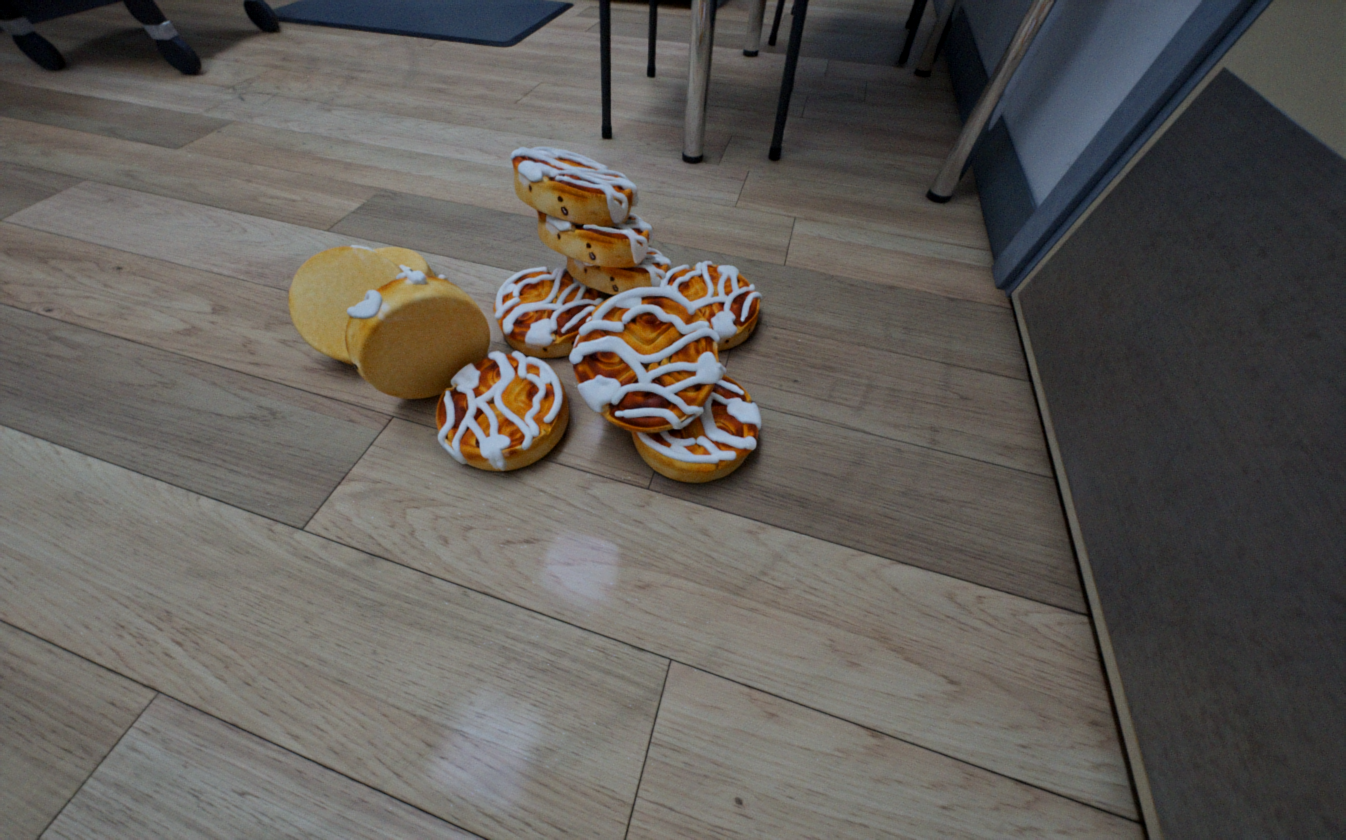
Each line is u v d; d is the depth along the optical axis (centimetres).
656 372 37.2
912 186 75.8
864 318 56.1
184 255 61.9
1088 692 32.6
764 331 54.4
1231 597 26.3
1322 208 27.0
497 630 34.5
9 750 29.8
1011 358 52.3
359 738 30.4
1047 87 62.5
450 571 37.1
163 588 36.0
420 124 87.7
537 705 31.6
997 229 64.8
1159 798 27.2
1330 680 21.6
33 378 48.6
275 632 34.2
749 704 31.9
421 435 44.9
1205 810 25.0
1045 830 28.1
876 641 34.4
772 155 79.8
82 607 35.0
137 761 29.5
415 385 44.1
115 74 101.1
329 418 46.0
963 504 41.2
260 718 31.0
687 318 37.6
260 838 27.4
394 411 46.6
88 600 35.4
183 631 34.1
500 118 89.8
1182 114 38.8
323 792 28.7
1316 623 22.6
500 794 28.8
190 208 68.9
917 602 36.1
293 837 27.5
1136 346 37.2
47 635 33.9
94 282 58.2
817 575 37.3
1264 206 30.2
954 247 65.4
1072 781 29.6
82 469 42.2
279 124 86.9
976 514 40.7
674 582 36.8
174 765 29.4
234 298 56.7
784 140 85.7
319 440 44.4
